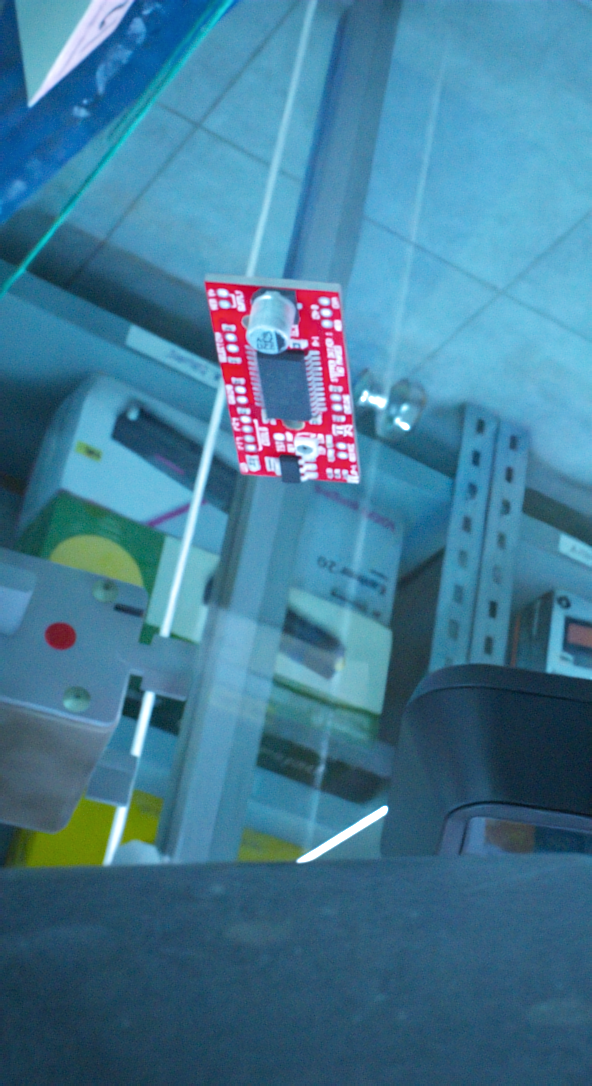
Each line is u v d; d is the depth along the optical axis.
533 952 0.081
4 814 0.371
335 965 0.079
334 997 0.077
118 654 0.348
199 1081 0.072
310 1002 0.077
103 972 0.078
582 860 0.088
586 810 0.357
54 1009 0.076
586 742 0.362
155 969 0.078
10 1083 0.071
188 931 0.081
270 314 0.283
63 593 0.350
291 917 0.082
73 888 0.083
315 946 0.081
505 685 0.364
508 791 0.356
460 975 0.079
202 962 0.079
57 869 0.085
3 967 0.078
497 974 0.080
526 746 0.360
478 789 0.356
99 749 0.348
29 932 0.080
